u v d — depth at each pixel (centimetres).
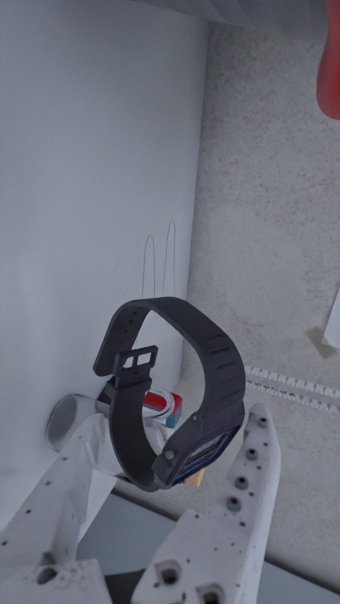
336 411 42.2
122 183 26.1
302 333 43.8
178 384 54.8
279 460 12.5
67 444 13.8
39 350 21.9
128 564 61.3
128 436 16.1
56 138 19.1
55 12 17.2
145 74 25.6
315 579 62.6
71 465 12.8
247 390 50.6
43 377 22.9
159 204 32.8
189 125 34.9
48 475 12.6
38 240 19.6
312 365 45.2
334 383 45.2
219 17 15.7
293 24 13.8
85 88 20.3
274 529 61.0
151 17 24.7
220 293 45.5
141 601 7.8
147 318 36.5
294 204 37.9
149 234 32.3
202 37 32.9
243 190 39.1
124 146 25.2
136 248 30.6
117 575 9.0
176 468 12.1
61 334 23.6
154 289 36.3
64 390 25.5
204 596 7.9
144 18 24.0
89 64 20.1
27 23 16.0
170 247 37.8
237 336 47.4
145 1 16.6
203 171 39.8
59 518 11.1
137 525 66.7
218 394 11.8
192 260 45.0
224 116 36.7
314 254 39.3
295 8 12.5
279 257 40.9
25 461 23.3
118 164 25.1
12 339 19.6
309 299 41.7
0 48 15.1
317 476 52.7
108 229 25.8
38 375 22.4
